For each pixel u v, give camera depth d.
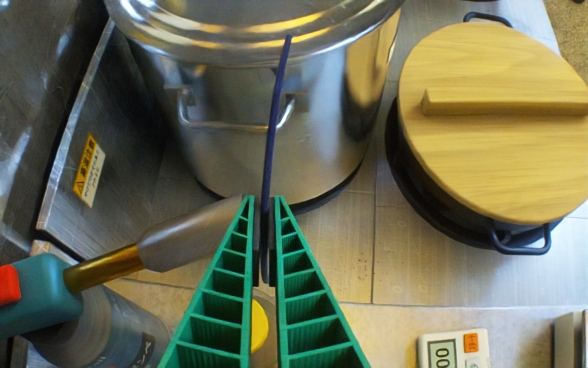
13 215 0.345
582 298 0.547
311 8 0.332
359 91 0.411
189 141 0.466
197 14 0.332
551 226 0.582
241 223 0.150
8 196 0.336
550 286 0.557
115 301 0.288
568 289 0.554
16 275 0.196
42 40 0.362
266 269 0.177
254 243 0.139
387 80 0.700
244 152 0.444
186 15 0.333
